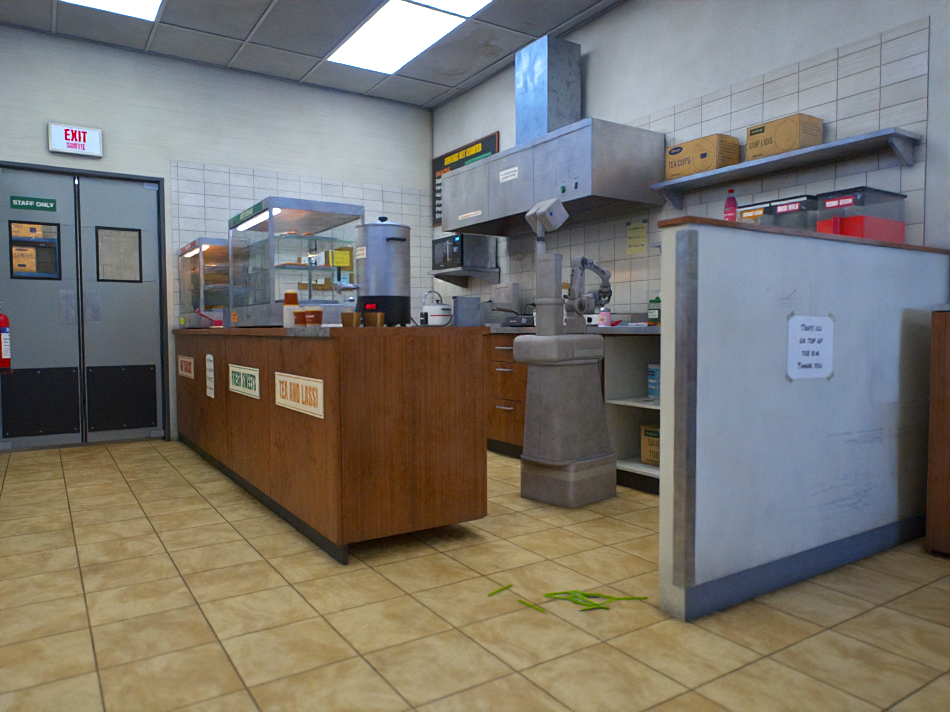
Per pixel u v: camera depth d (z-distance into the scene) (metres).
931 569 2.457
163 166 5.306
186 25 4.767
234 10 4.541
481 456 2.852
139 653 1.848
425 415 2.698
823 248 2.368
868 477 2.590
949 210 2.892
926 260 2.785
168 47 5.135
